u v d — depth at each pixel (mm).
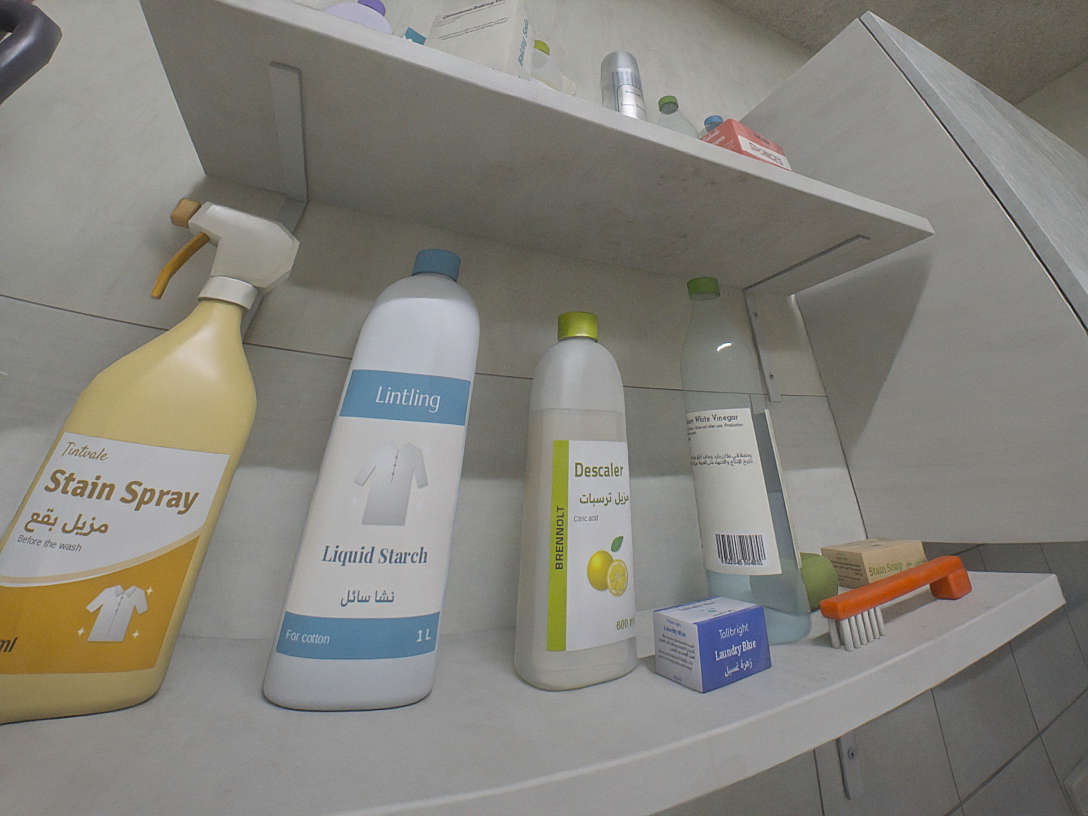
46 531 147
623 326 478
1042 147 696
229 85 287
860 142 610
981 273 424
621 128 324
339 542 198
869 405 485
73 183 326
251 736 132
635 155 345
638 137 328
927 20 1343
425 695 176
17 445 223
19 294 268
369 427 235
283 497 272
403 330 275
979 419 382
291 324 341
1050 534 300
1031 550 512
